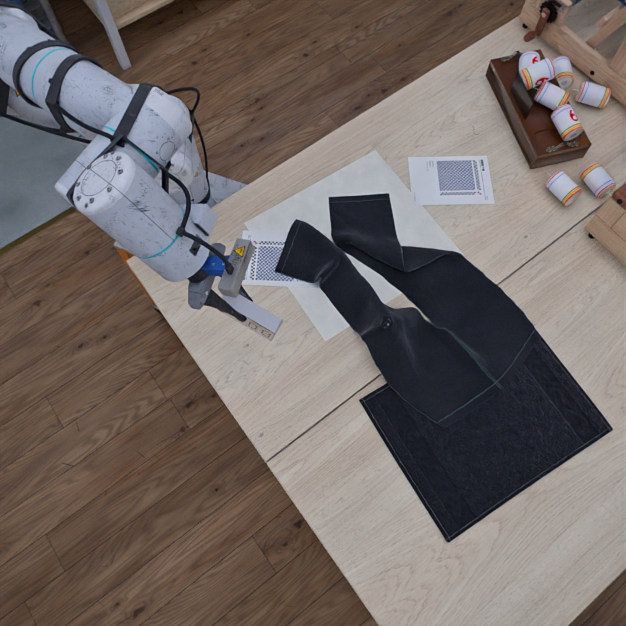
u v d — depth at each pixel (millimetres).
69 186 807
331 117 2474
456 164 1502
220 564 1800
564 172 1491
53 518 1855
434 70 1627
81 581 1783
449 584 1122
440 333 1305
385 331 1240
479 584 1122
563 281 1372
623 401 1259
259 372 1290
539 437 1226
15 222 2282
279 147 2415
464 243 1413
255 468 1911
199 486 1890
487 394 1258
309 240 1403
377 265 1385
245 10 2722
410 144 1529
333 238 1406
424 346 1304
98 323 2114
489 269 1385
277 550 1814
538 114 1493
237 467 1913
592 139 1531
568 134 1428
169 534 1834
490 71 1589
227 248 1411
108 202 729
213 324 1335
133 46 2638
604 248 1405
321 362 1298
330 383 1279
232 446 1940
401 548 1148
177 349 2073
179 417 1978
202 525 1844
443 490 1186
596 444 1224
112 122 831
